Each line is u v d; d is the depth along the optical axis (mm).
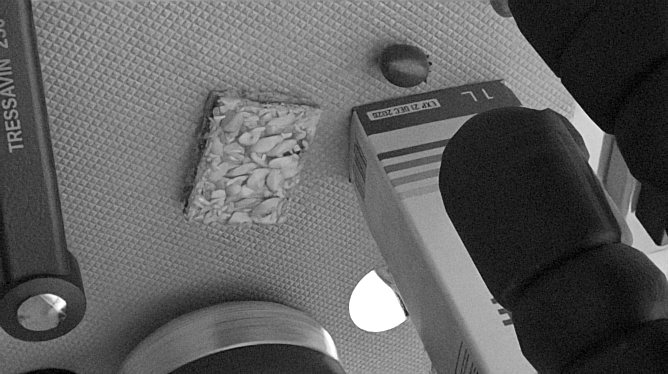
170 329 575
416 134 527
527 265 88
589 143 628
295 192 575
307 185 574
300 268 621
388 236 518
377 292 661
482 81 561
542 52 86
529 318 88
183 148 527
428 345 490
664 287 88
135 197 540
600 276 86
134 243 563
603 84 80
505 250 90
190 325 573
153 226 558
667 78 76
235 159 525
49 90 477
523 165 91
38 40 457
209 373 546
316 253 616
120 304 593
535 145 92
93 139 505
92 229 546
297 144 531
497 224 90
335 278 638
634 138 79
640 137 78
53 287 493
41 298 492
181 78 496
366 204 549
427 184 501
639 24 78
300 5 489
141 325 611
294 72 516
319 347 590
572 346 85
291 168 539
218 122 504
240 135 515
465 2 520
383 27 514
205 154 513
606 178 725
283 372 550
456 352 451
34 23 421
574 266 87
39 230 474
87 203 532
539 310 87
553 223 88
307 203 584
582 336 85
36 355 600
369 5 502
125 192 535
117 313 597
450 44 536
